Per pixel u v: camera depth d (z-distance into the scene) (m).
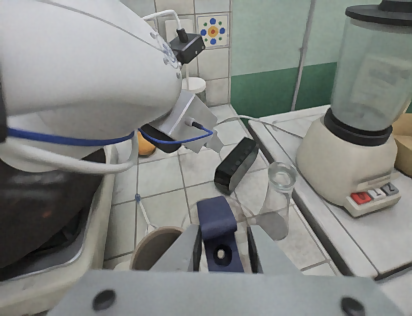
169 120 0.279
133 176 0.541
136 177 0.538
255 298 0.063
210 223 0.138
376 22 0.304
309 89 0.907
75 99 0.079
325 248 0.418
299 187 0.493
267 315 0.058
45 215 0.345
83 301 0.062
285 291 0.066
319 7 0.739
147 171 0.554
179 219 0.445
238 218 0.445
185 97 0.288
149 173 0.548
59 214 0.346
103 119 0.137
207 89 0.767
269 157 0.599
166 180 0.529
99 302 0.060
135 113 0.139
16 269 0.314
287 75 0.840
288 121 0.706
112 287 0.067
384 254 0.376
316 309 0.059
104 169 0.100
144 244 0.299
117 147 0.631
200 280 0.070
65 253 0.331
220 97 0.798
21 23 0.067
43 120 0.136
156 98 0.124
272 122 0.703
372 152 0.399
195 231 0.144
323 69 0.874
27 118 0.136
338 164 0.418
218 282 0.069
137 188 0.512
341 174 0.418
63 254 0.330
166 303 0.061
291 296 0.064
